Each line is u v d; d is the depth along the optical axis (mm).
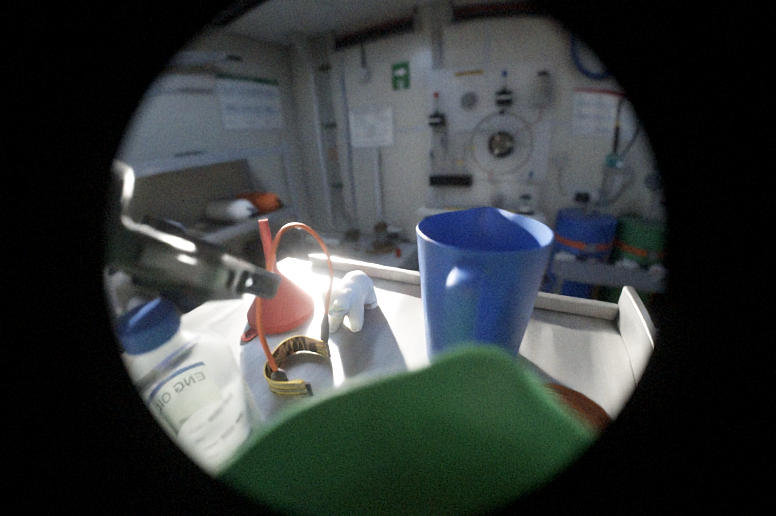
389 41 1778
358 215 2509
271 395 238
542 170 1648
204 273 108
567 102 1442
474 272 161
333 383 251
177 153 1508
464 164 1834
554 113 1502
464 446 89
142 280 114
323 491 86
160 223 120
